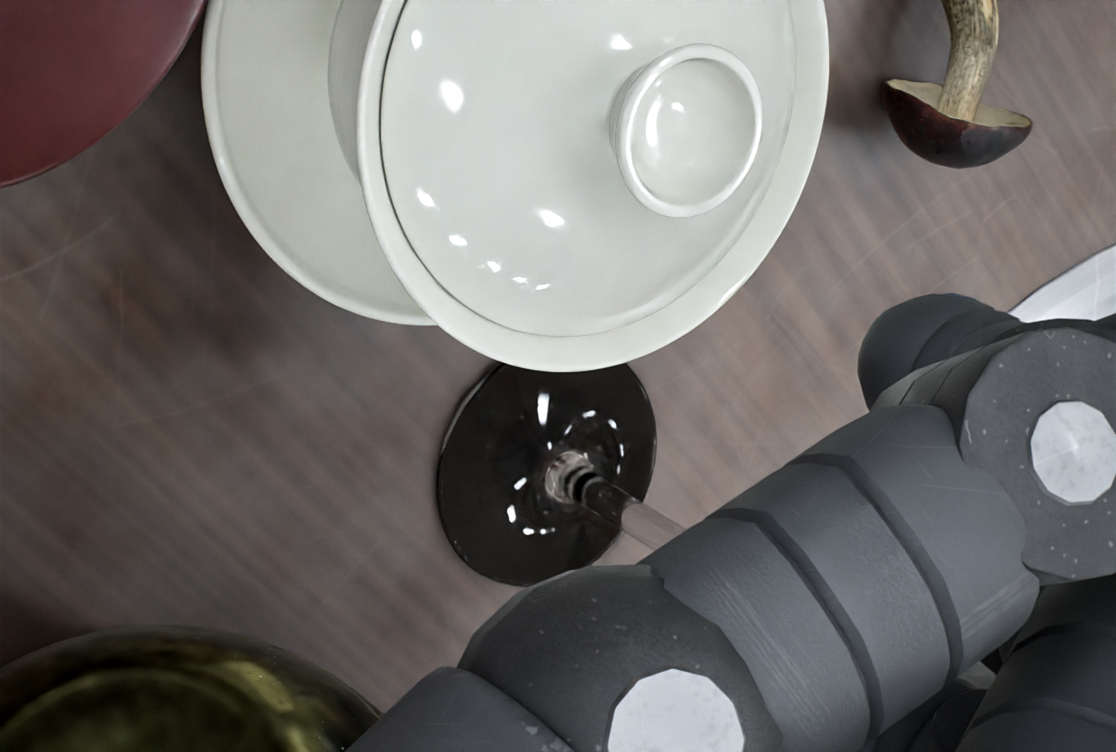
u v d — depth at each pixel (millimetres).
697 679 194
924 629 205
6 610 457
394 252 393
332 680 414
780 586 201
